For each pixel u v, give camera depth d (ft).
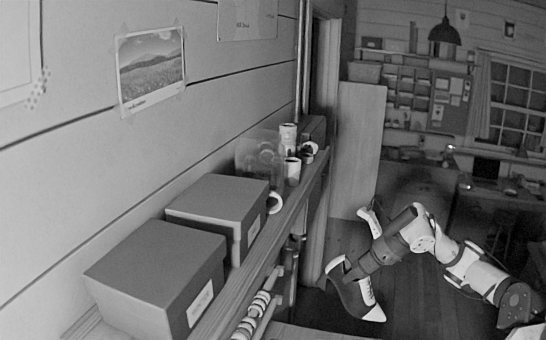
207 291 1.224
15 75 0.750
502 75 14.694
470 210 9.299
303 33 3.989
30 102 0.828
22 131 0.818
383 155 10.181
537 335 1.633
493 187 9.359
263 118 3.018
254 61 2.619
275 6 2.873
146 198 1.548
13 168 0.796
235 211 1.509
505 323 2.021
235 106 2.400
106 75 1.161
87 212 1.150
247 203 1.586
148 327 0.991
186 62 1.703
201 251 1.211
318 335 3.913
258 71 2.735
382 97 7.286
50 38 0.857
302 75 4.193
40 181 0.913
